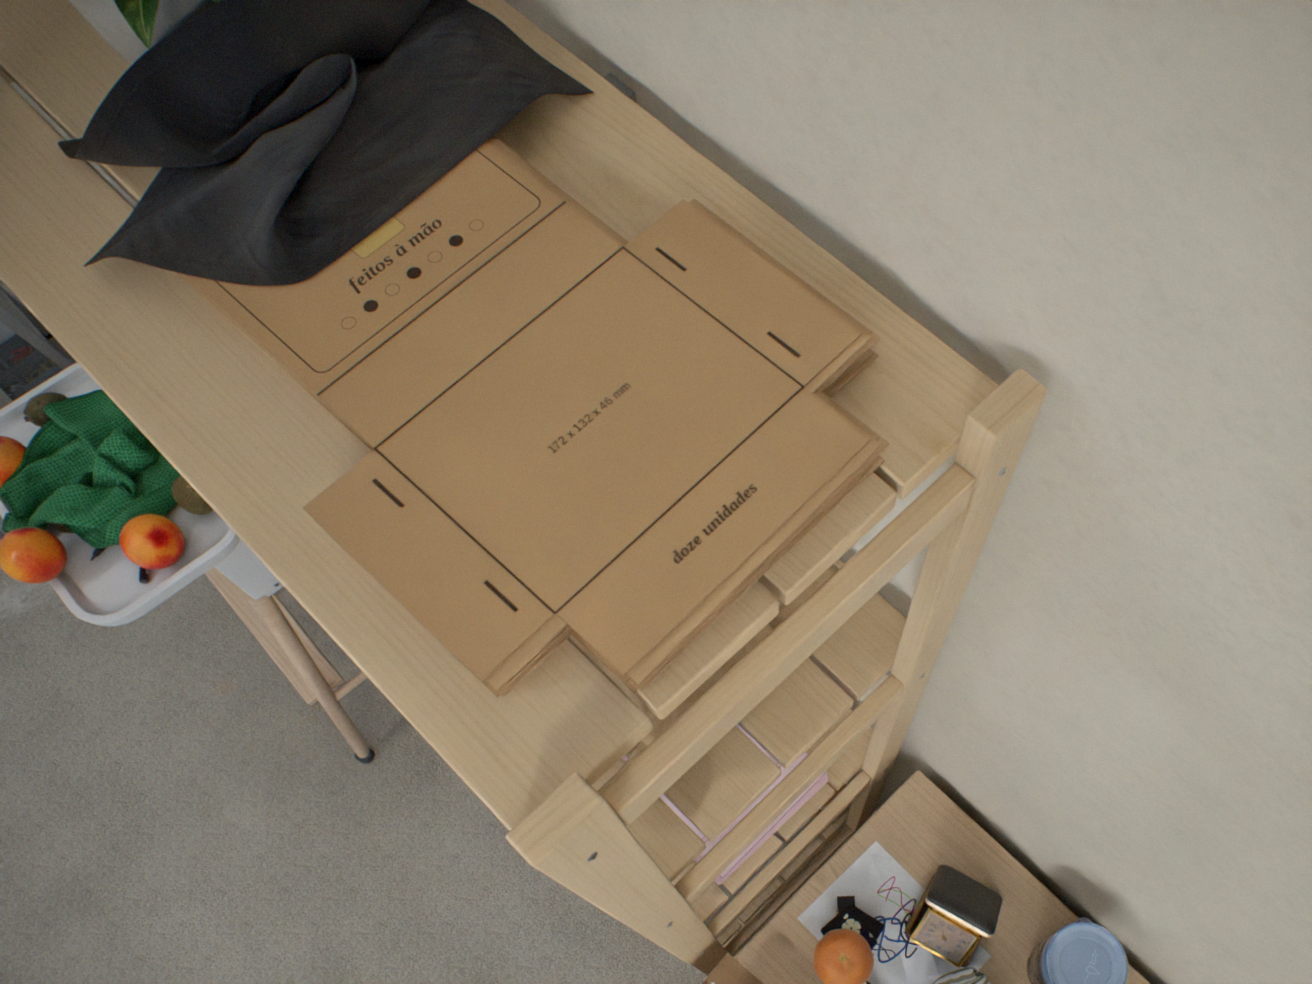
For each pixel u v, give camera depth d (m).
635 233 0.559
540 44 0.608
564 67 0.601
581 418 0.495
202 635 2.079
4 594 2.112
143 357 0.533
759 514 0.477
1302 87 0.323
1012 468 0.564
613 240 0.532
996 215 0.464
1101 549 0.593
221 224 0.533
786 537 0.474
